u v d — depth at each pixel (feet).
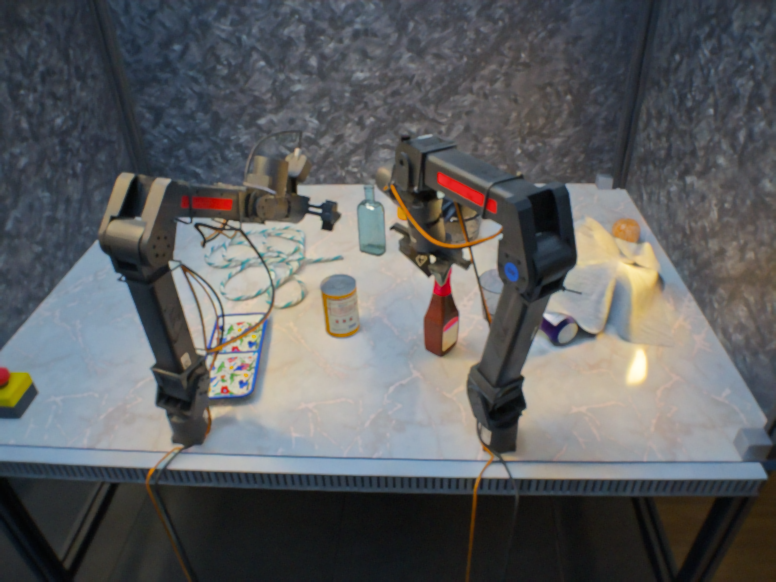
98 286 4.503
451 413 3.321
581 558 5.053
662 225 4.671
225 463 3.092
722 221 3.698
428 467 3.032
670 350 3.684
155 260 2.543
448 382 3.526
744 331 3.428
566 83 5.153
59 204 4.546
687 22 4.152
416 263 3.347
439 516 5.459
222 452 3.141
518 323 2.513
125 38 5.123
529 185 2.352
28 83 4.136
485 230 5.009
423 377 3.568
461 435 3.187
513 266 2.316
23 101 4.088
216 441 3.205
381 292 4.312
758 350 3.274
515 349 2.648
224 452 3.140
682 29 4.240
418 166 2.730
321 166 5.737
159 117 5.532
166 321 2.768
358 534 5.333
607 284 3.806
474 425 3.242
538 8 4.815
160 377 3.015
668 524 5.279
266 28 5.024
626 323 3.770
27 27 4.100
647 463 2.994
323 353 3.779
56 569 4.234
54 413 3.405
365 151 5.625
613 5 4.763
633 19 4.814
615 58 5.004
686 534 5.185
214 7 4.944
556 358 3.665
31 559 4.037
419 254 3.194
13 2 3.938
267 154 5.695
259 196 3.279
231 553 5.207
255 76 5.268
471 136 5.483
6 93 3.908
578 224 4.347
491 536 5.268
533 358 3.673
